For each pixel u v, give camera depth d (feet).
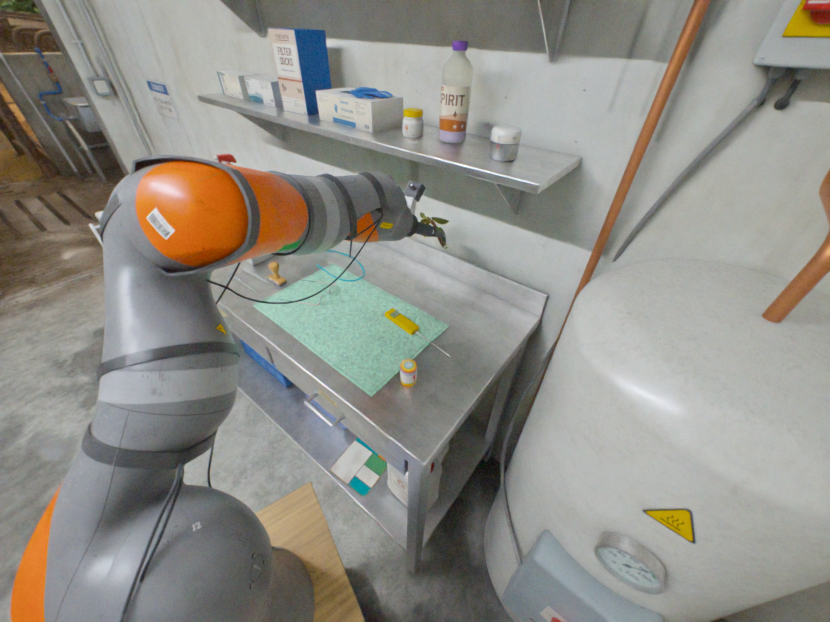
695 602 1.811
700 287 1.841
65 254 9.467
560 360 2.036
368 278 3.872
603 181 2.554
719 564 1.531
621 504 1.706
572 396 1.852
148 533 1.194
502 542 3.180
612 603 2.043
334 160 4.294
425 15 2.778
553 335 3.504
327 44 3.513
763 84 1.868
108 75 7.498
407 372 2.611
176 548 1.184
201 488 1.427
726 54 1.897
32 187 12.931
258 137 5.094
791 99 1.834
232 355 1.410
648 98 2.179
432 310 3.467
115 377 1.181
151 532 1.197
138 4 5.376
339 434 4.857
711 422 1.313
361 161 4.010
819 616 3.190
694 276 1.940
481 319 3.380
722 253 2.324
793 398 1.315
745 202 2.133
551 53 2.332
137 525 1.212
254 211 1.271
